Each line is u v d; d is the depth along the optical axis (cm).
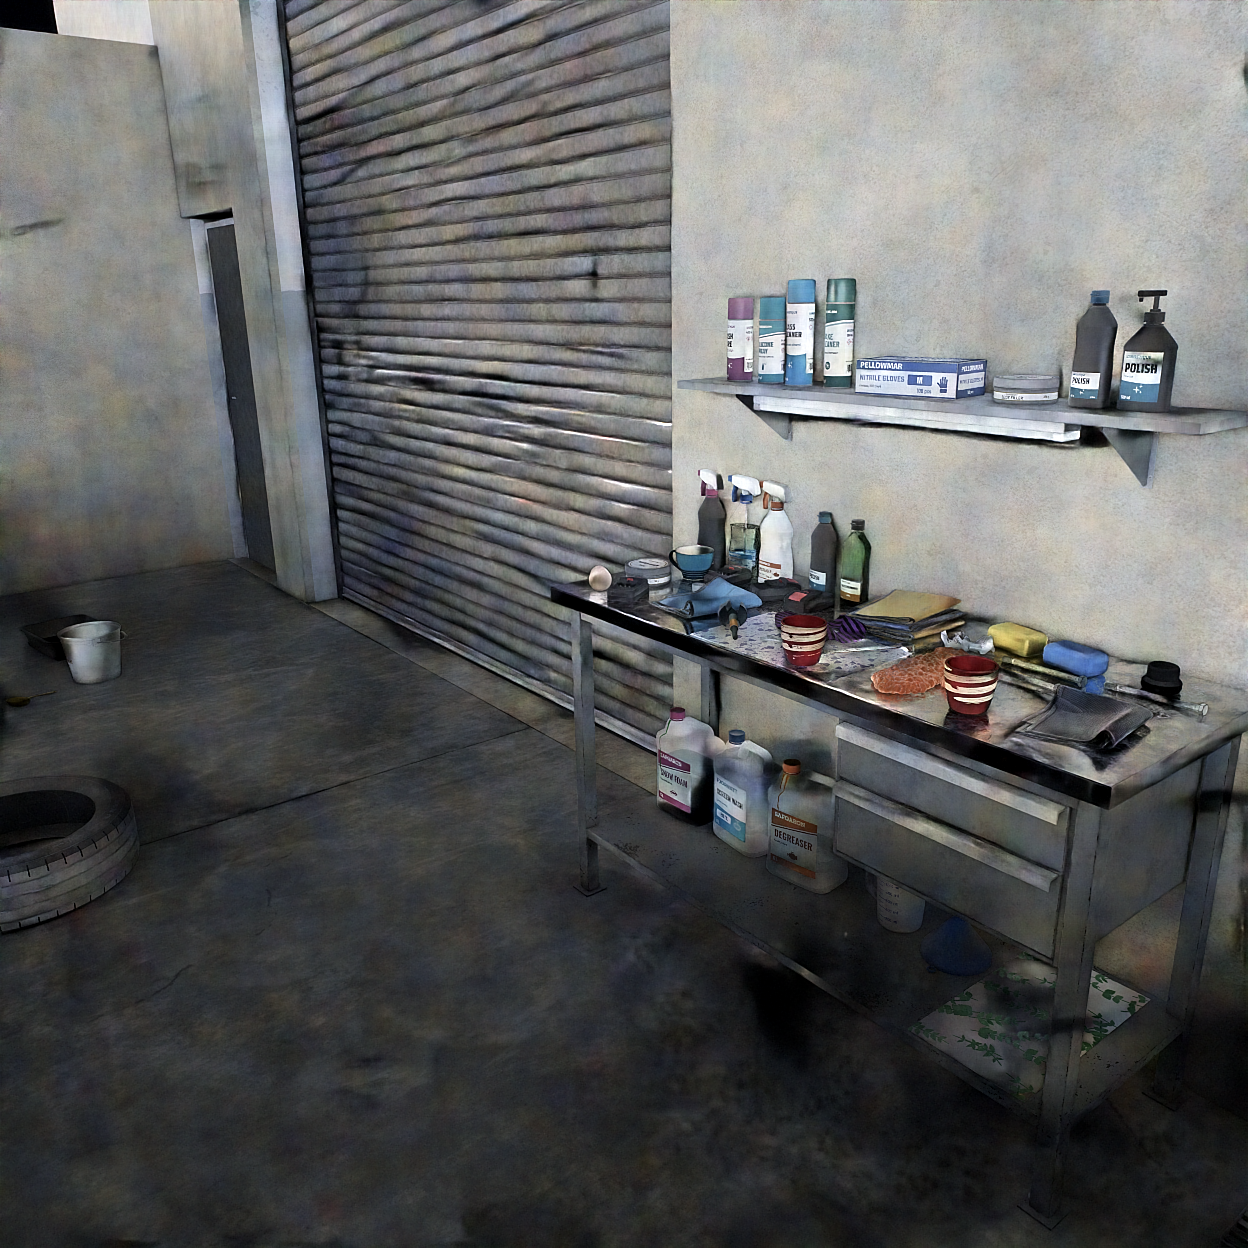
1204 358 188.6
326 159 493.6
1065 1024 177.4
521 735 400.4
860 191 239.3
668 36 303.8
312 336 543.9
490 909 287.6
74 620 529.0
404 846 321.3
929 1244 184.7
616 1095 220.3
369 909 288.6
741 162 265.8
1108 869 180.5
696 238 283.8
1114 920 186.9
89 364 604.4
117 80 581.3
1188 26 180.0
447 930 278.5
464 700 435.9
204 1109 218.5
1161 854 193.2
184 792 359.1
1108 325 187.3
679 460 307.5
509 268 391.5
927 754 189.7
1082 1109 187.5
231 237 591.4
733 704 310.1
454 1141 209.1
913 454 242.2
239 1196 197.2
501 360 410.8
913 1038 206.3
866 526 257.3
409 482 492.5
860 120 235.6
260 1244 187.1
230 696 444.9
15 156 560.6
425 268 441.2
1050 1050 180.8
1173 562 200.2
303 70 496.2
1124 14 187.7
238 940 275.8
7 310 574.1
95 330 602.4
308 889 298.9
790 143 252.4
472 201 403.6
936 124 221.0
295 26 491.6
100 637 456.3
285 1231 189.6
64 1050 236.4
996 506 227.8
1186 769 191.4
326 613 559.0
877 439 249.4
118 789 316.8
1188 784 193.5
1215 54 177.7
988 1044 203.8
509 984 256.3
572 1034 238.6
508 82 369.3
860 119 235.5
